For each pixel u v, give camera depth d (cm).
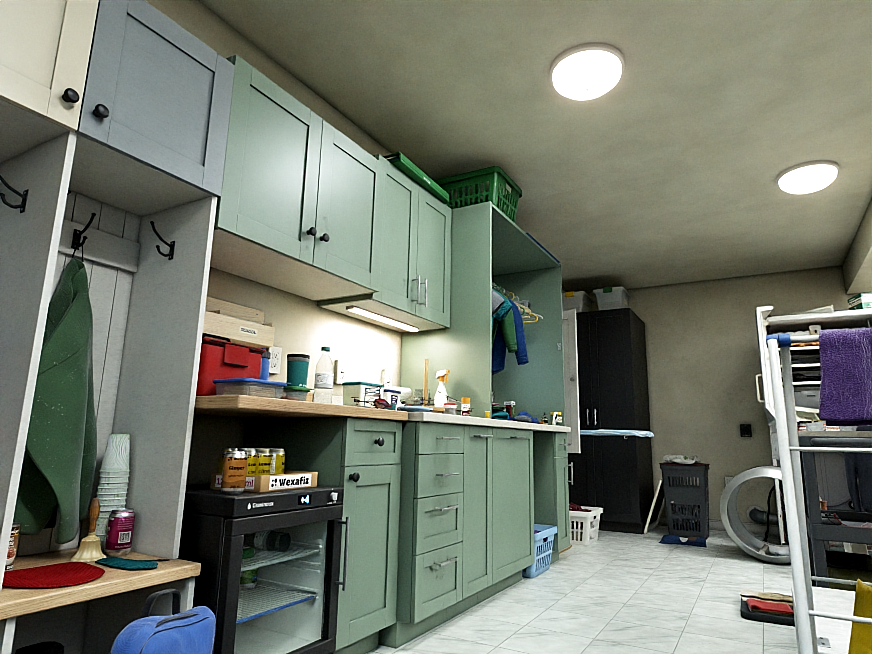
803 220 425.3
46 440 145.1
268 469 180.5
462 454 259.1
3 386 131.0
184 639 125.2
